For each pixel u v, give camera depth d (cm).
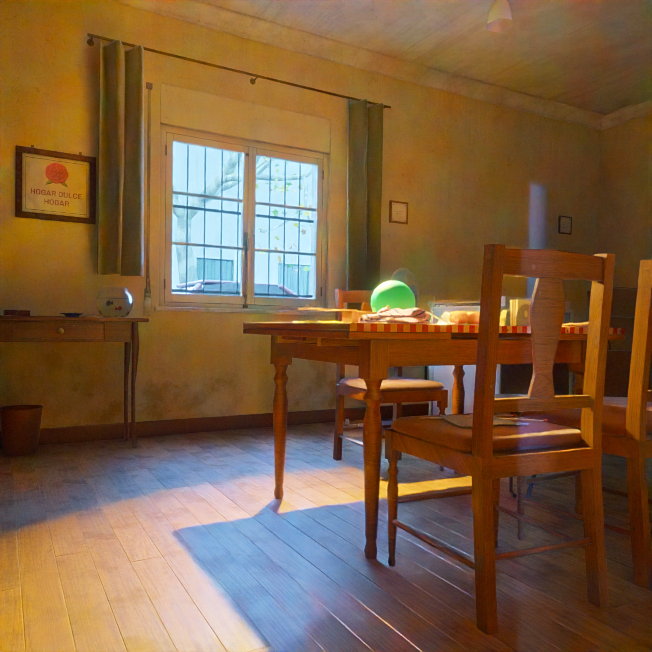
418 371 500.7
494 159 539.9
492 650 139.4
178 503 247.0
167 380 398.6
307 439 388.1
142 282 390.2
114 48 367.8
